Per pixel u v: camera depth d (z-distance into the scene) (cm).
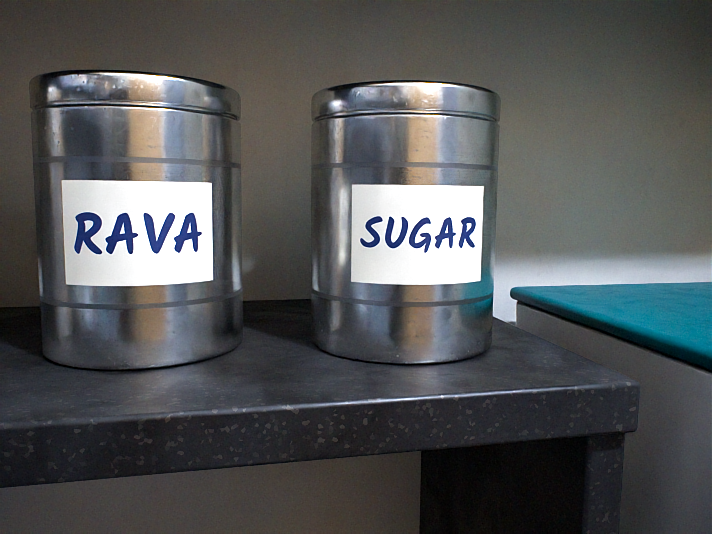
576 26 62.5
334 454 29.9
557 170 63.8
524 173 63.0
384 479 63.2
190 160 34.6
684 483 37.4
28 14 51.0
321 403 29.6
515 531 43.2
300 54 56.5
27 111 51.8
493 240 39.0
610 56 63.7
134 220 33.4
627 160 65.6
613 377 34.3
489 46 60.6
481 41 60.3
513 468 43.4
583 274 65.9
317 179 38.5
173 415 28.0
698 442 36.3
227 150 37.0
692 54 65.9
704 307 49.0
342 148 36.1
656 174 66.6
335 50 57.2
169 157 33.8
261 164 56.8
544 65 62.1
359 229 35.9
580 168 64.4
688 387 37.0
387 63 58.4
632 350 42.0
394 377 33.8
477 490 49.6
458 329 36.7
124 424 27.5
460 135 35.3
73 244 33.6
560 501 37.4
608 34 63.4
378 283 35.8
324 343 38.7
